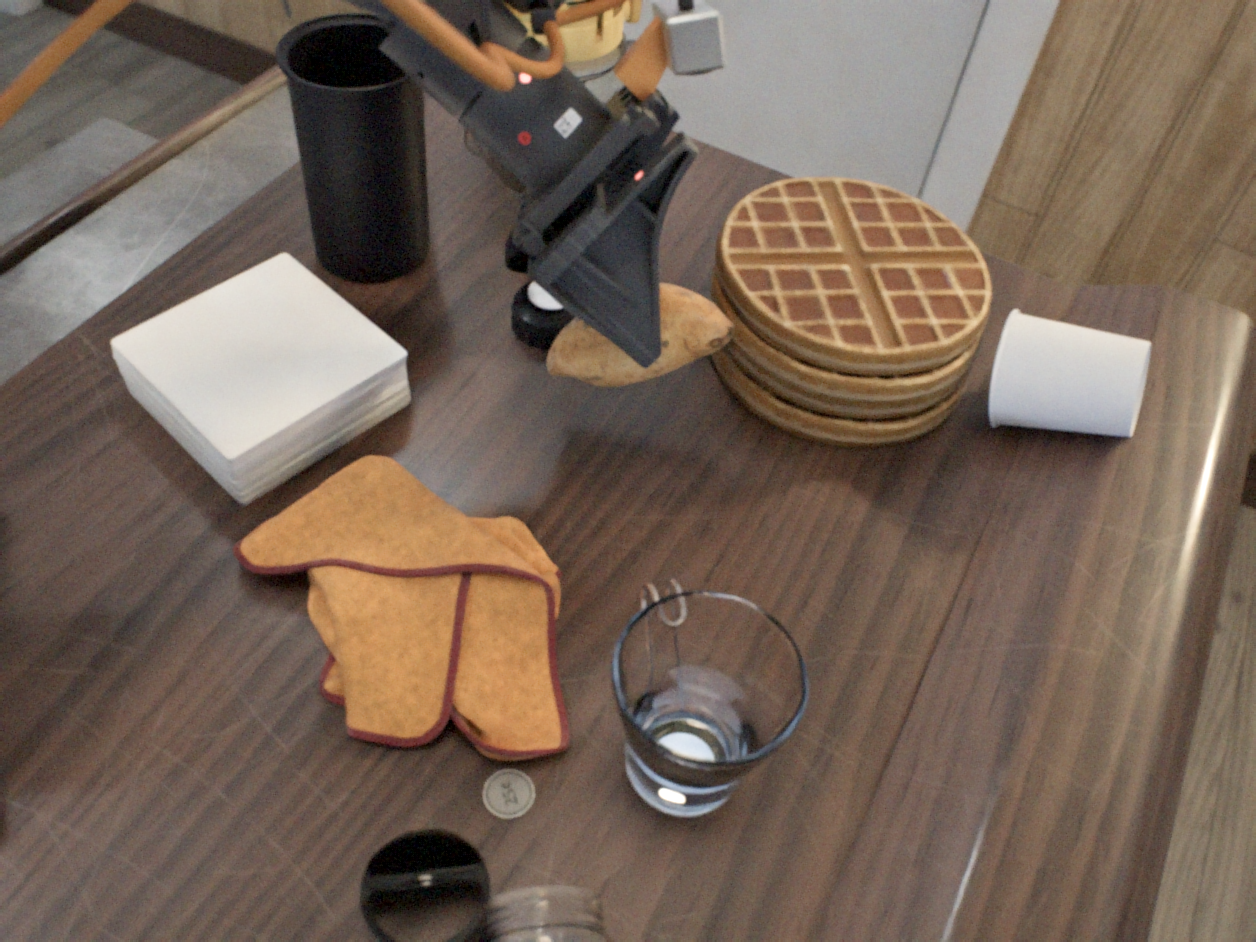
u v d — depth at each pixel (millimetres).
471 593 547
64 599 556
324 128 636
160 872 474
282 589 573
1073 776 513
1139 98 1735
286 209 771
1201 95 1685
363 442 642
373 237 699
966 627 588
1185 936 1576
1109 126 1789
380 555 563
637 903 487
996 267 807
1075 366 636
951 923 466
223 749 514
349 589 544
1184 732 558
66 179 1065
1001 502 653
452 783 515
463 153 833
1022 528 631
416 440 647
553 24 514
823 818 521
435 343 700
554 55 499
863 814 525
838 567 617
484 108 514
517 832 503
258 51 2620
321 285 660
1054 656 557
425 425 655
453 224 777
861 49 1911
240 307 642
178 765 506
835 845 513
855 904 487
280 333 631
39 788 492
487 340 706
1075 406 640
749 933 483
